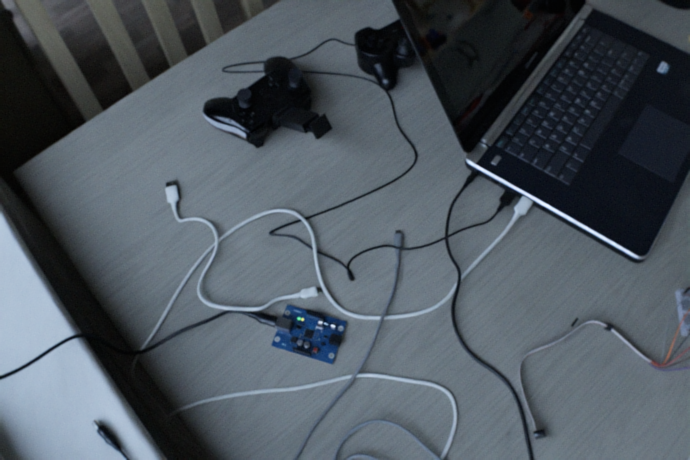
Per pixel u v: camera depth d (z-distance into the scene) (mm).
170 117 854
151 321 704
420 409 641
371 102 848
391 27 856
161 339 693
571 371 651
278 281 721
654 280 697
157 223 769
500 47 772
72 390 575
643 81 825
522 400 639
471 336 677
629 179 746
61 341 583
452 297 701
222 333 693
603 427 620
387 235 744
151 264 741
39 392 575
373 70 846
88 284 731
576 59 849
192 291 720
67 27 2081
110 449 546
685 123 786
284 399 653
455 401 643
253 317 690
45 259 890
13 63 1455
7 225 673
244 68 892
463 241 735
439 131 818
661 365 635
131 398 777
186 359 680
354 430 624
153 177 804
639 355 655
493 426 628
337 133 824
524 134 790
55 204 792
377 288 711
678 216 737
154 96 875
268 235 752
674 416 620
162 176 804
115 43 1081
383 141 814
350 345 679
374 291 709
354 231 749
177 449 789
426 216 754
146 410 779
